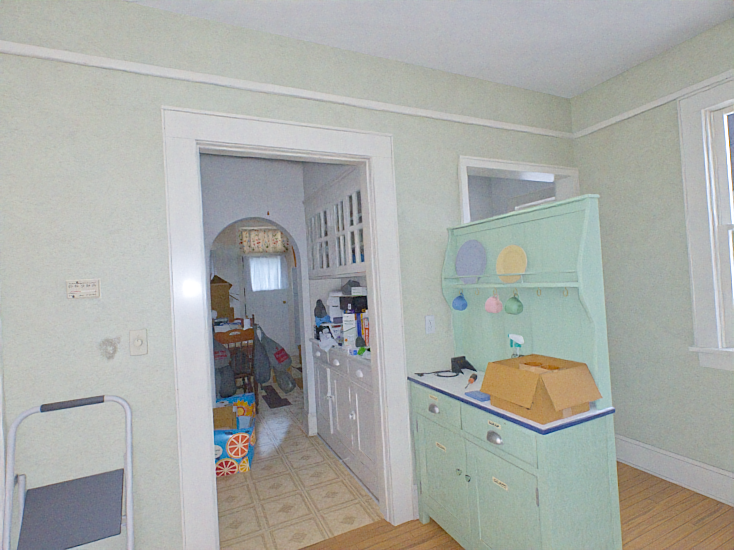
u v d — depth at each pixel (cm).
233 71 190.9
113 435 163.7
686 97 227.3
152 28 176.3
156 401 171.0
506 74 255.6
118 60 167.9
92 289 160.3
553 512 138.9
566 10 195.6
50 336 156.0
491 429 161.5
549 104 287.5
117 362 165.4
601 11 198.0
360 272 250.1
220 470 283.4
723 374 219.7
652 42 228.5
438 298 237.7
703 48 221.1
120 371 165.7
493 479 164.5
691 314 232.3
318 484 266.2
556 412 144.1
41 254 155.8
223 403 374.1
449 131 246.6
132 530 153.0
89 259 162.6
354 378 267.6
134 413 167.2
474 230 220.2
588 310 151.9
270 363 433.6
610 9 196.8
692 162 226.7
